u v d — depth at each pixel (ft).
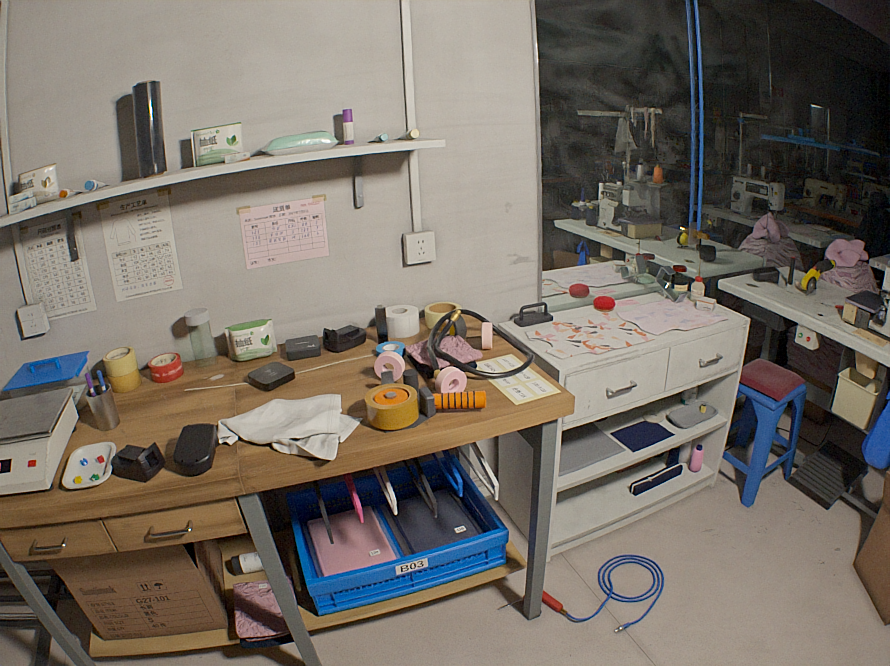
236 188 4.434
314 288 5.023
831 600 4.186
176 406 3.903
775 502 5.917
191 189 4.276
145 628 3.799
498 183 5.345
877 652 3.294
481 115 5.030
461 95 4.887
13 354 3.986
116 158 3.899
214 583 4.192
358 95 4.546
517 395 3.907
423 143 4.160
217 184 4.355
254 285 4.793
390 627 4.819
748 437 7.028
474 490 5.314
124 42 3.547
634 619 4.655
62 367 3.818
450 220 5.296
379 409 3.474
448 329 4.654
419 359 4.350
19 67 3.161
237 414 3.791
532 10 4.771
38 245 3.815
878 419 4.479
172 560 3.651
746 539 5.422
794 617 4.152
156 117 3.633
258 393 4.093
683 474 6.397
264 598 4.297
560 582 5.281
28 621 3.770
